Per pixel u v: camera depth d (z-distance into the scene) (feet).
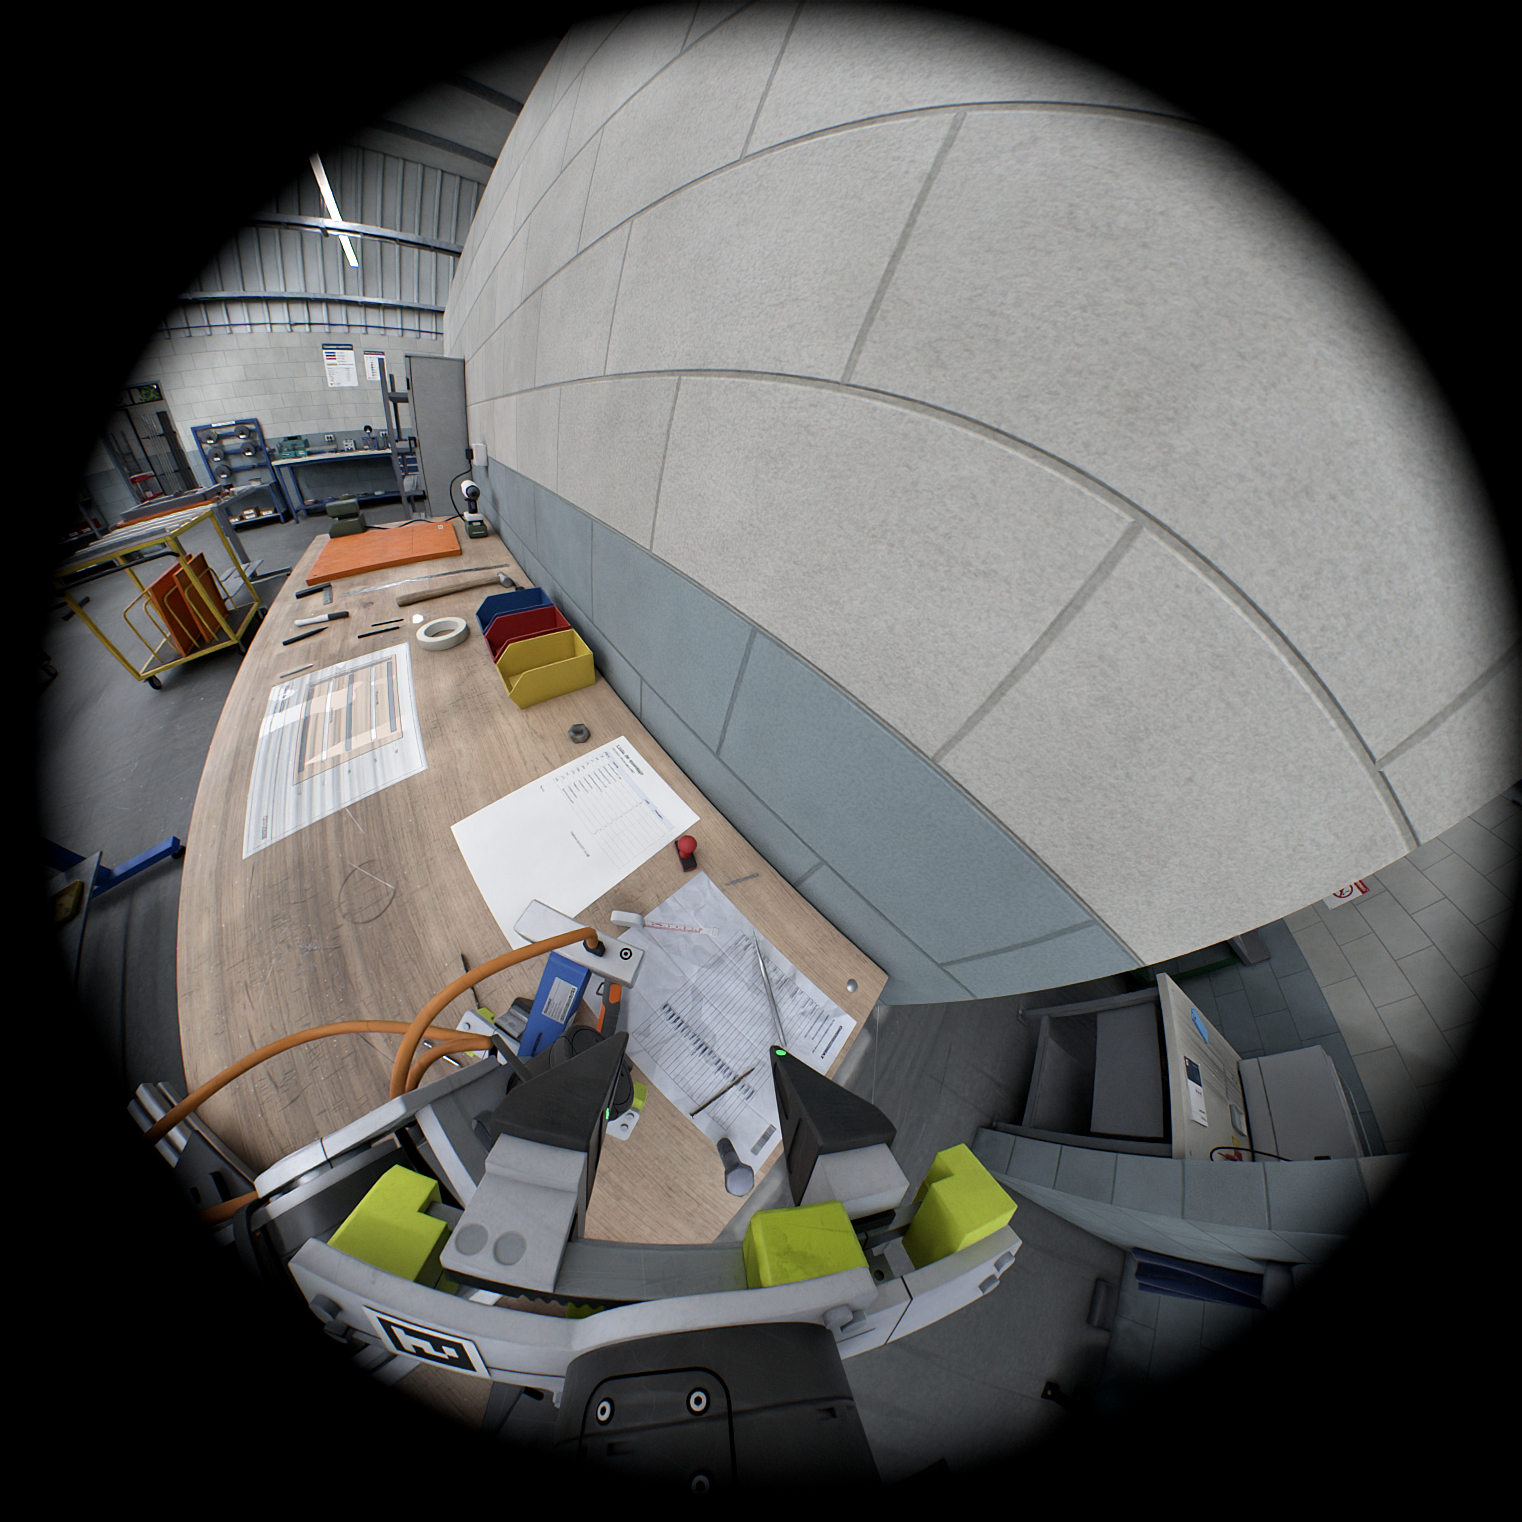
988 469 0.399
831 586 0.705
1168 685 0.347
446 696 1.320
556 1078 0.185
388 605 1.525
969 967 0.906
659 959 1.000
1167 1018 1.803
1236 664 0.258
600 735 1.581
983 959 0.851
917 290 0.280
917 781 0.778
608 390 0.827
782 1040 0.915
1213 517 0.212
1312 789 0.194
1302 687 0.186
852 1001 1.104
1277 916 0.251
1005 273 0.196
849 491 0.570
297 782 0.669
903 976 1.179
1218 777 0.319
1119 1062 1.993
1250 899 0.294
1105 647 0.402
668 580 1.079
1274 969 2.040
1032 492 0.375
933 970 1.036
